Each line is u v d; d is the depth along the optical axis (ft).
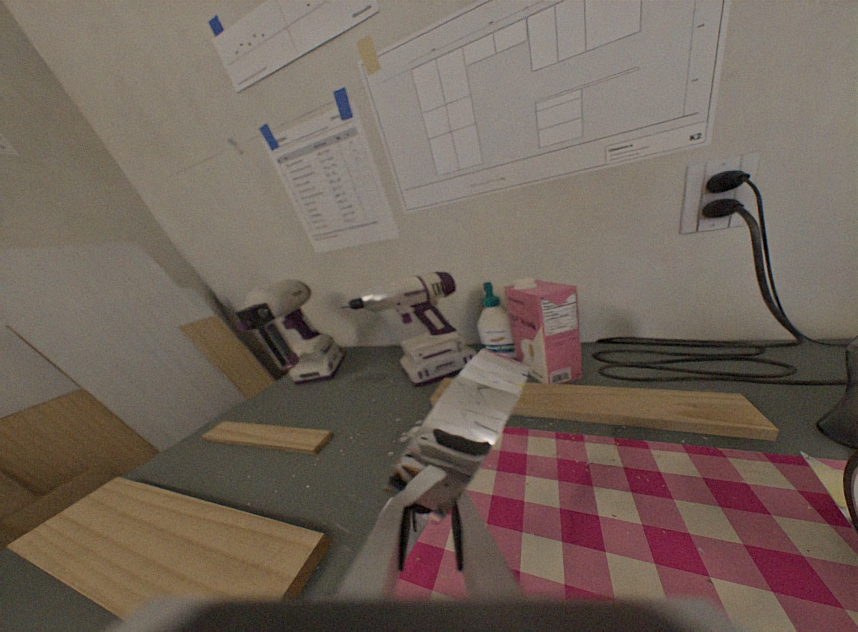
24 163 1.811
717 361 1.310
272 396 1.762
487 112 1.302
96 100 1.963
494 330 1.600
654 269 1.424
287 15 1.347
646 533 0.683
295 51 1.415
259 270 2.336
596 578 0.616
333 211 1.825
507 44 1.163
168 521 0.910
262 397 1.773
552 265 1.571
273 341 1.502
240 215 2.093
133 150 2.092
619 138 1.205
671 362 1.355
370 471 1.029
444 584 0.654
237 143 1.793
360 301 1.354
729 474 0.786
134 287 2.153
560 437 1.024
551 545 0.693
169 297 2.252
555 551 0.679
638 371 1.342
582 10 1.052
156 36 1.602
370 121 1.482
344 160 1.629
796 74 0.977
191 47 1.573
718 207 1.141
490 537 0.298
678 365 1.332
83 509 1.028
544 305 1.147
